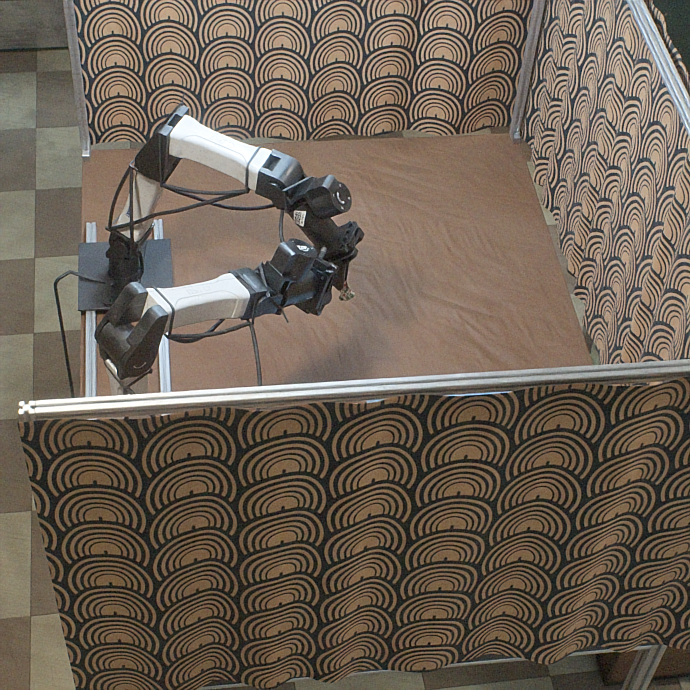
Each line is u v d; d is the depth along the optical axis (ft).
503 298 9.141
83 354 8.584
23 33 14.578
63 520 5.767
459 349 8.801
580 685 9.965
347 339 8.803
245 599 6.426
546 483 6.061
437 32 9.618
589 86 8.708
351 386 5.449
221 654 6.898
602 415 5.664
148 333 6.714
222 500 5.822
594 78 8.568
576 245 9.132
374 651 7.055
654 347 7.751
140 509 5.713
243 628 6.645
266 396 5.373
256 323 8.853
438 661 7.146
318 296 7.698
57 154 13.663
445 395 5.510
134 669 6.801
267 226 9.488
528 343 8.873
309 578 6.392
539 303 9.129
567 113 9.121
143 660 6.712
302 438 5.519
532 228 9.634
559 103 9.362
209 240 9.358
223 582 6.350
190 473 5.610
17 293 12.323
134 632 6.511
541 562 6.561
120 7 9.131
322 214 7.701
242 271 7.289
